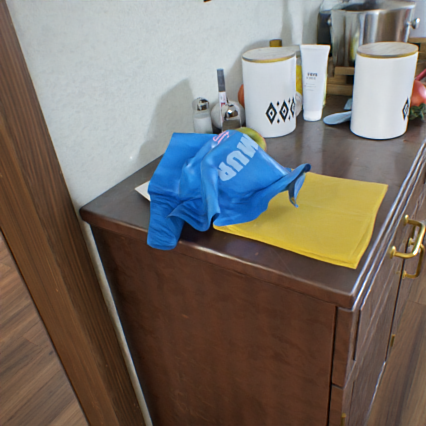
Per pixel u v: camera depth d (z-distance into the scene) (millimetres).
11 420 1290
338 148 754
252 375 654
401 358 1349
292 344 563
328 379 560
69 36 584
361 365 681
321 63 812
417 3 1215
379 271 577
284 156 746
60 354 853
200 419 838
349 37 948
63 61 584
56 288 693
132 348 838
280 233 542
